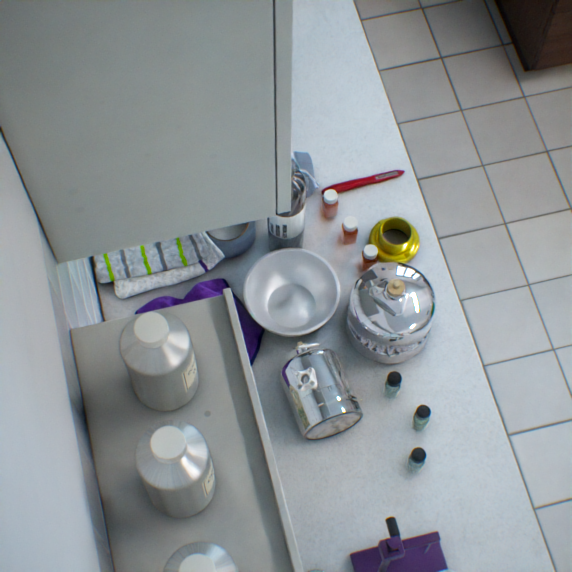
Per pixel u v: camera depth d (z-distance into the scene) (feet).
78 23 3.182
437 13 11.164
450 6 11.202
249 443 4.051
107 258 6.518
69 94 3.469
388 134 7.040
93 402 4.119
